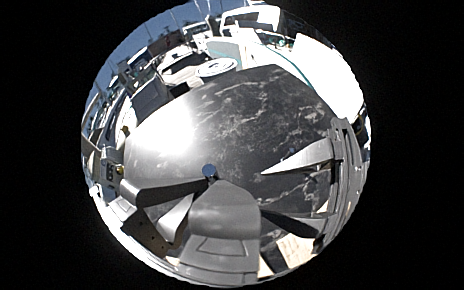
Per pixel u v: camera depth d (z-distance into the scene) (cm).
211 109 48.0
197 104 51.9
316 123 34.2
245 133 39.2
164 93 74.1
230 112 44.9
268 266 13.0
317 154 6.7
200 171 36.3
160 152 43.8
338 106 57.7
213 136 41.4
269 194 28.5
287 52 87.7
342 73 27.1
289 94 43.7
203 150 39.7
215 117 45.3
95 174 25.6
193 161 38.5
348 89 30.6
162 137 47.6
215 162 36.7
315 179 25.9
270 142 35.7
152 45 236.8
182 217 5.7
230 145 38.4
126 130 85.2
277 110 40.9
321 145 6.6
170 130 48.2
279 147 34.2
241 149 36.9
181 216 5.7
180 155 40.8
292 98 42.3
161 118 54.6
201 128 44.3
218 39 119.0
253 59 90.7
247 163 34.4
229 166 35.2
